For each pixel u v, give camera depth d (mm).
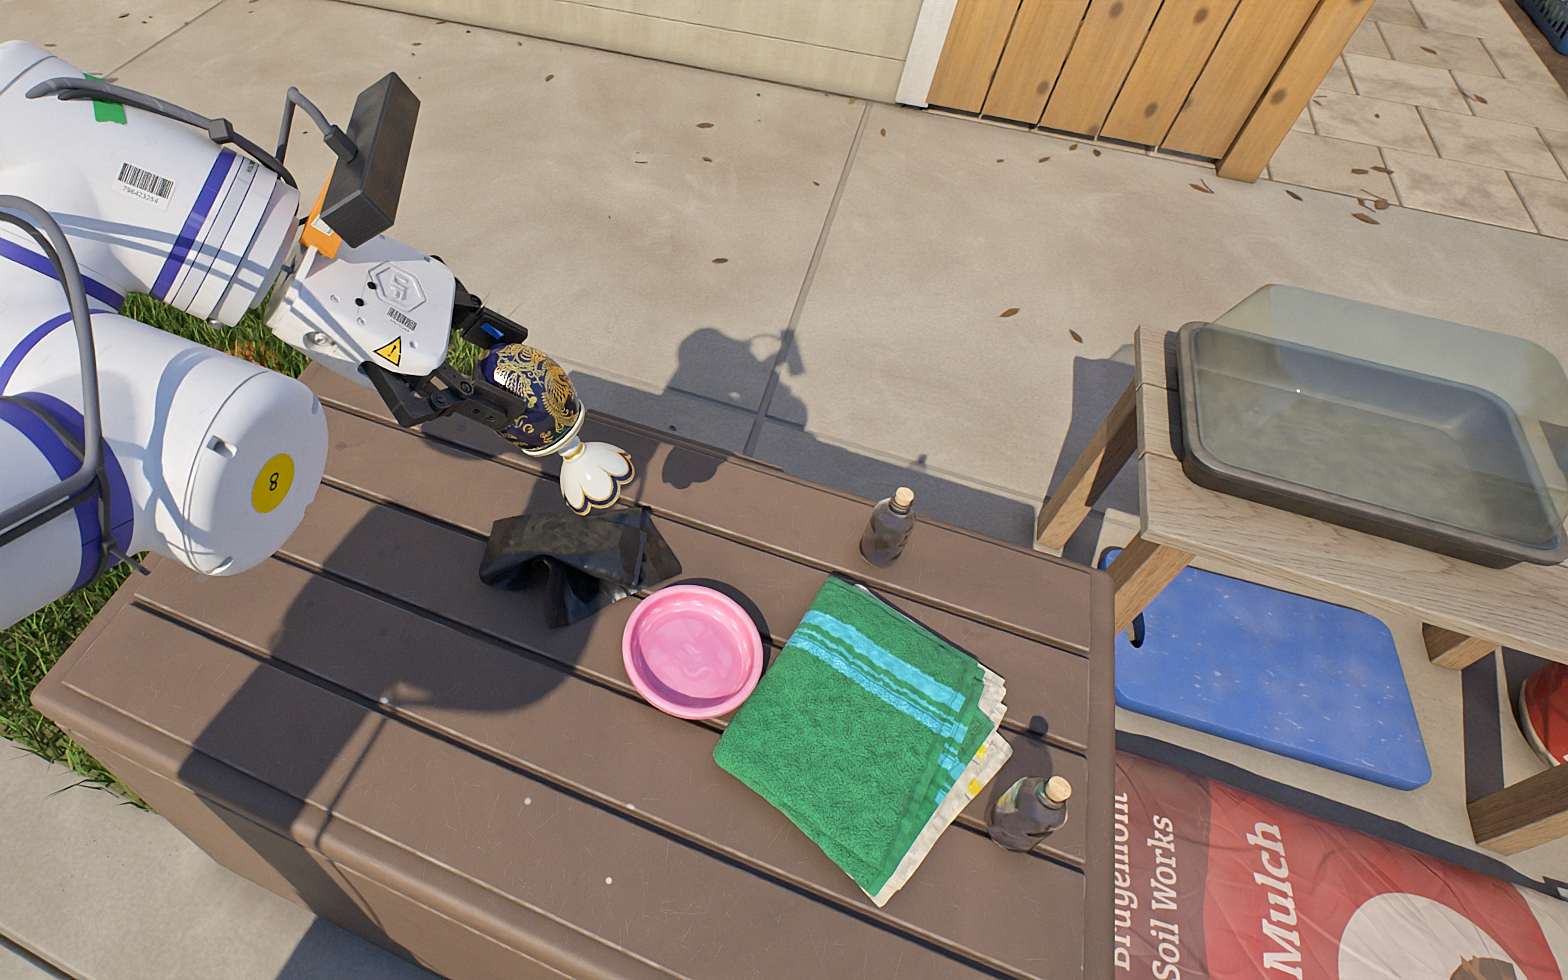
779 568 856
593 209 2185
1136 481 1608
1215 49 2095
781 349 1853
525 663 791
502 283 1996
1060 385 1772
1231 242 2084
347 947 1117
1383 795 1229
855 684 745
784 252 2066
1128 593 1104
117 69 2703
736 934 646
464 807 708
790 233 2115
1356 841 1097
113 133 455
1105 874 677
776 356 1833
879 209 2179
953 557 863
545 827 697
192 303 500
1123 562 1120
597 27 2709
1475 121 2455
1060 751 734
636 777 723
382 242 573
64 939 1123
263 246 492
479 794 715
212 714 761
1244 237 2097
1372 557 972
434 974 1079
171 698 770
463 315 622
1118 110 2275
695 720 763
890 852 656
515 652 807
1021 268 2022
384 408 1000
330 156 2356
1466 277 1994
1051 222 2140
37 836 1207
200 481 368
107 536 354
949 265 2030
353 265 541
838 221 2146
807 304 1942
